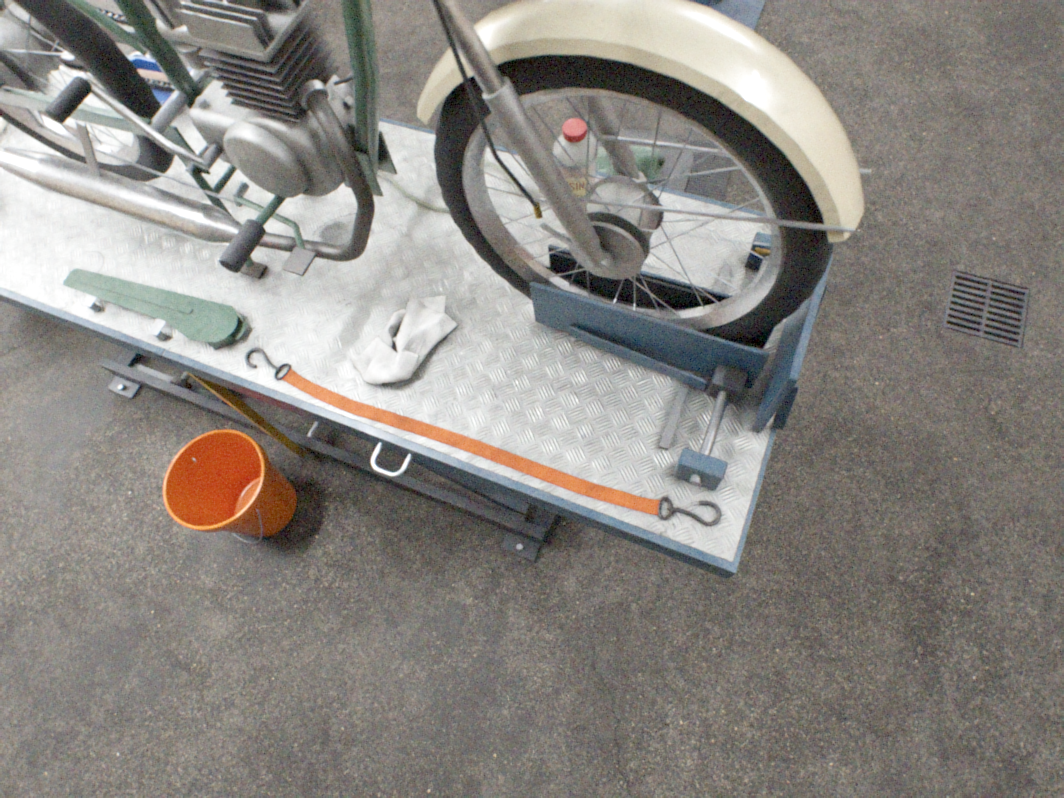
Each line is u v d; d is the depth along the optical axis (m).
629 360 1.079
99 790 1.541
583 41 0.583
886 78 2.239
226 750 1.552
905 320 1.859
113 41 0.966
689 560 0.970
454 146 0.801
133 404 1.966
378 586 1.679
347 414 1.083
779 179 0.649
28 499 1.867
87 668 1.658
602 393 1.059
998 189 2.014
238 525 1.559
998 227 1.959
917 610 1.548
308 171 0.936
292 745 1.544
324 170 0.921
